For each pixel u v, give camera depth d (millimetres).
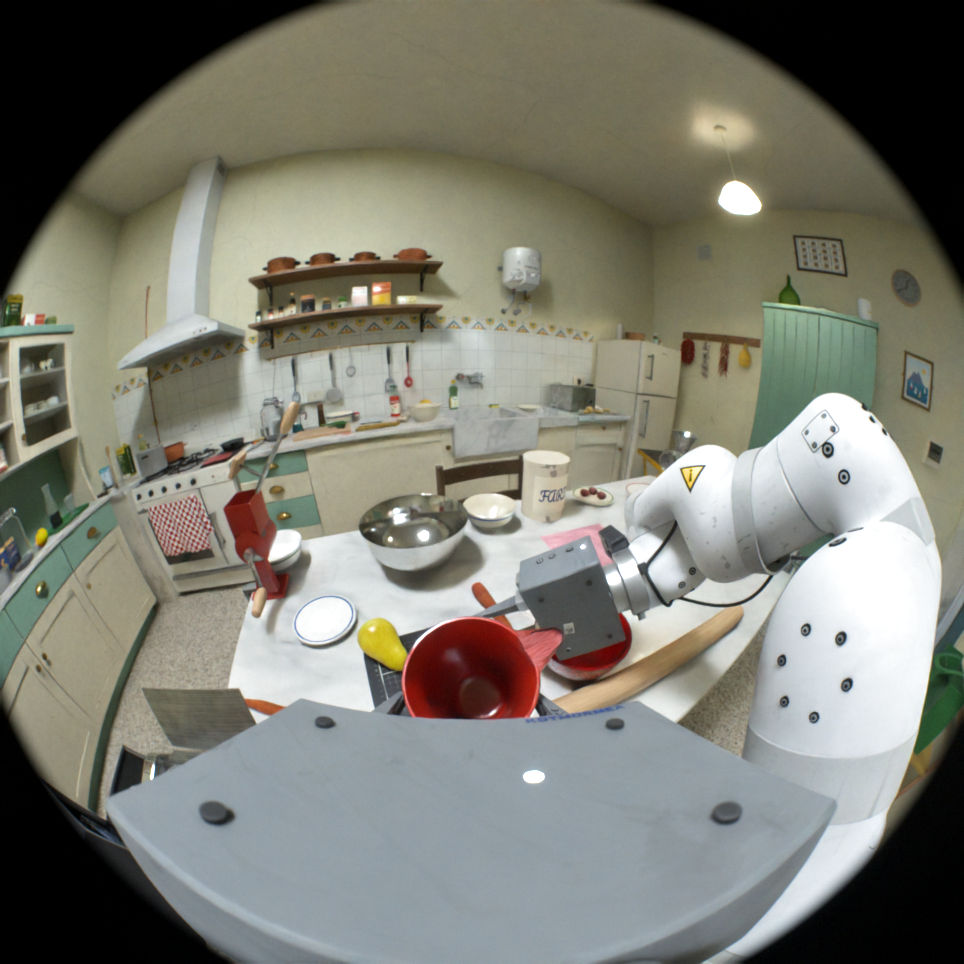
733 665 1024
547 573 297
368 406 2000
